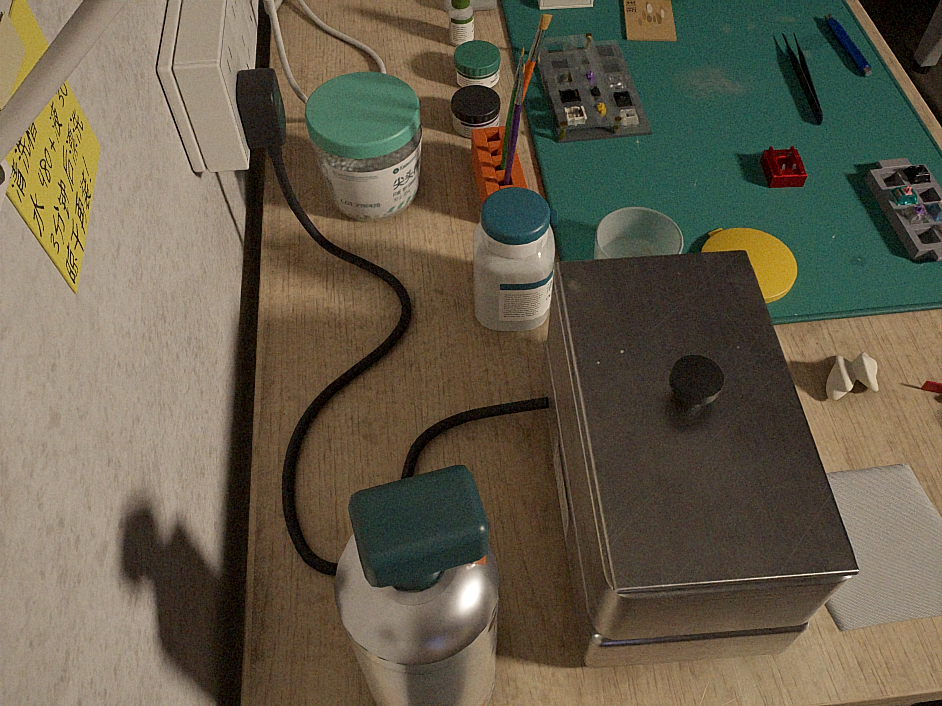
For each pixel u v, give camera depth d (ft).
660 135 2.248
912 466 1.685
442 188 2.153
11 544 0.821
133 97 1.331
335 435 1.738
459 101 2.227
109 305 1.142
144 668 1.143
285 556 1.588
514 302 1.795
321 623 1.514
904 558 1.573
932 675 1.453
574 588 1.482
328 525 1.623
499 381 1.811
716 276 1.467
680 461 1.259
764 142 2.229
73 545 0.959
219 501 1.621
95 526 1.026
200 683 1.389
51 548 0.904
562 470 1.536
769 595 1.186
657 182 2.145
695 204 2.099
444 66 2.443
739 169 2.170
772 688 1.443
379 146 1.866
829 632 1.497
